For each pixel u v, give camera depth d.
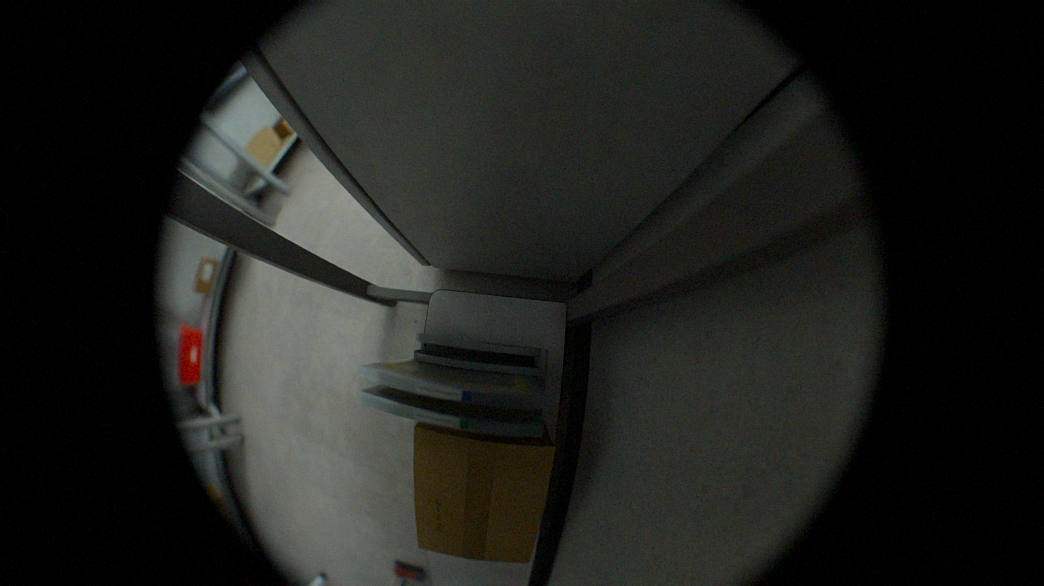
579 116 0.132
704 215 0.099
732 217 0.076
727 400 0.123
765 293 0.100
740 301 0.129
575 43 0.068
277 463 0.336
